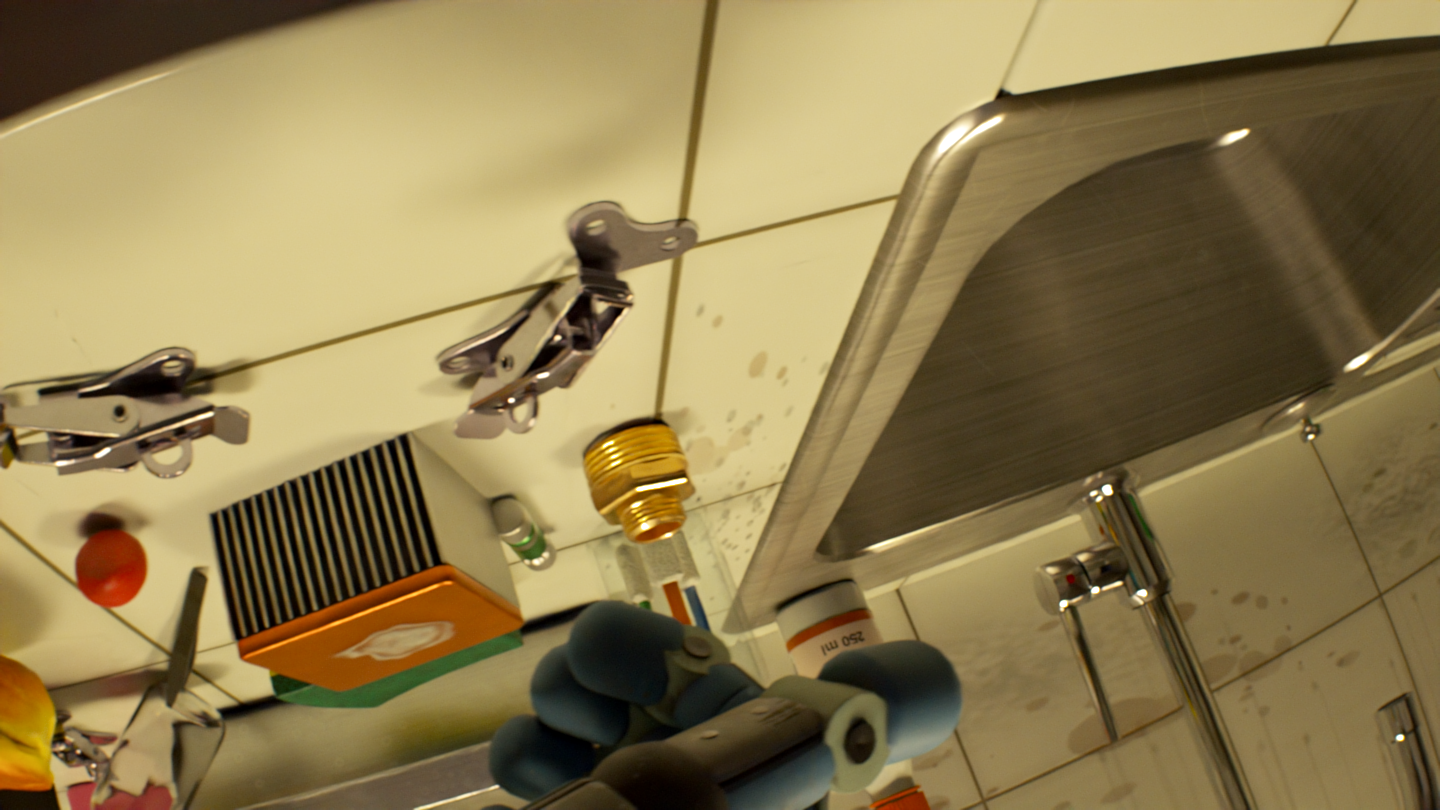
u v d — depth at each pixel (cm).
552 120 21.5
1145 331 72.2
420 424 30.8
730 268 29.3
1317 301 74.4
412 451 31.8
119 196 18.4
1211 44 27.3
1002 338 70.5
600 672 17.3
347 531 30.8
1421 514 86.2
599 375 32.1
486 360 28.5
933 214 29.7
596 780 12.9
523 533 37.7
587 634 17.4
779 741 13.8
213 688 45.6
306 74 17.9
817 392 39.3
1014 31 24.1
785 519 50.6
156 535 30.7
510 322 27.5
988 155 28.2
